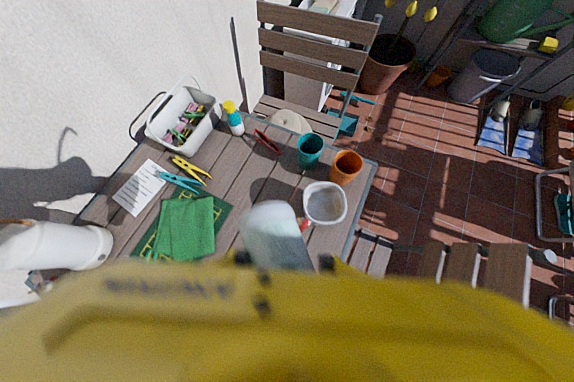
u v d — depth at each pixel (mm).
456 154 1304
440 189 1223
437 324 66
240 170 554
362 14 1354
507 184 1207
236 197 518
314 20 650
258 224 144
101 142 541
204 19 679
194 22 649
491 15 1077
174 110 594
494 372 53
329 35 665
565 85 1295
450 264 454
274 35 744
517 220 1126
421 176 1264
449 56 1448
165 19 563
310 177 526
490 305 78
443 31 1347
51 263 378
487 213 1151
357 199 495
